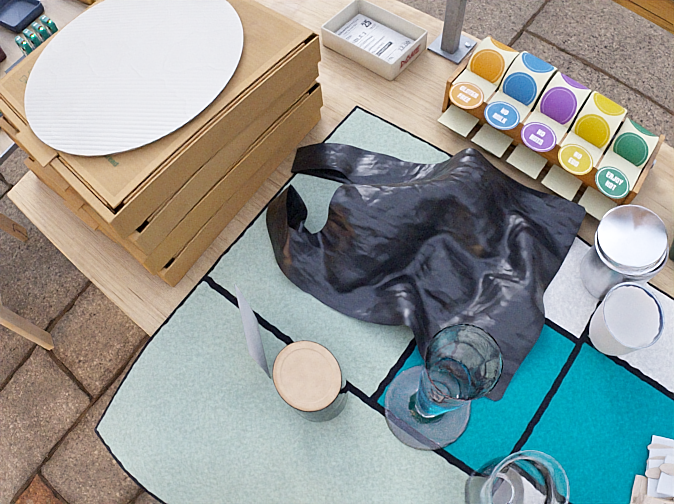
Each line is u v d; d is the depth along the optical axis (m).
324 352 0.565
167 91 0.588
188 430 0.607
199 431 0.607
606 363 0.625
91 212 0.646
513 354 0.619
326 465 0.590
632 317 0.611
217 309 0.676
